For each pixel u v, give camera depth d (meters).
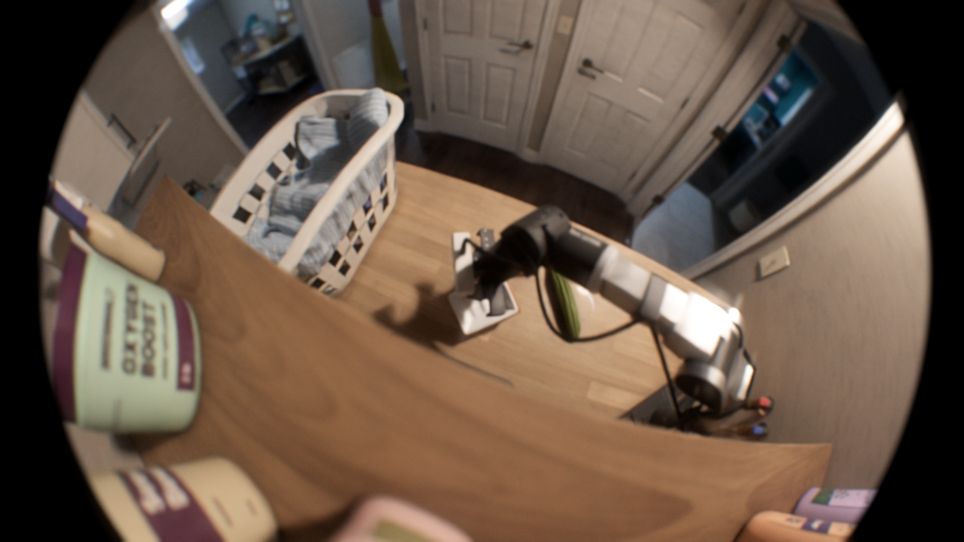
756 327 0.443
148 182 0.519
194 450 0.075
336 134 0.506
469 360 0.503
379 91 0.369
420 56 1.364
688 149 1.131
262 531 0.056
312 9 0.990
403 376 0.120
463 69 1.416
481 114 1.764
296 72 2.356
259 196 0.759
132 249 0.074
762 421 0.296
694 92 0.860
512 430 0.114
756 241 0.503
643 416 0.426
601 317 0.549
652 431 0.113
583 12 0.777
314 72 2.584
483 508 0.097
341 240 0.426
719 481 0.093
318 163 0.504
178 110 0.528
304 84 2.612
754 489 0.081
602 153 1.645
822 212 0.227
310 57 2.294
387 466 0.102
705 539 0.071
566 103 1.402
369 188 0.442
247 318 0.121
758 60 0.384
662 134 1.250
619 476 0.103
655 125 1.218
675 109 1.039
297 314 0.126
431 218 0.613
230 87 2.286
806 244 0.293
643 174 1.601
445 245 0.589
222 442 0.086
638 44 0.815
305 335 0.123
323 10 1.090
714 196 2.052
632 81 1.041
